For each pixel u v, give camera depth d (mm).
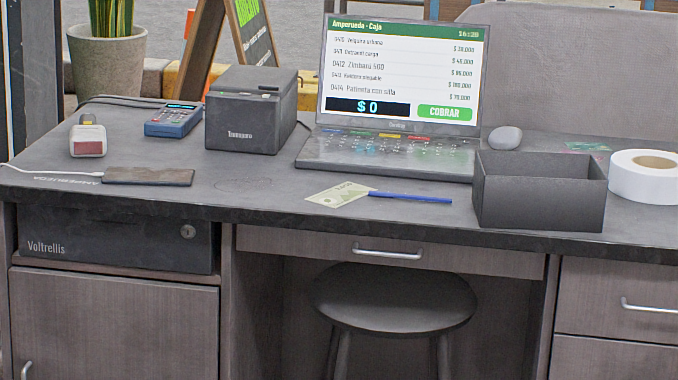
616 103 2539
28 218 2072
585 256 1898
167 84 5210
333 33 2341
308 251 2031
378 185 2091
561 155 2017
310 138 2276
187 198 1984
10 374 2165
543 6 2524
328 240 2019
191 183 2039
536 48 2540
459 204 2017
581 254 1897
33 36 2957
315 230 1952
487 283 2554
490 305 2570
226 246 2040
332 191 2048
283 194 2025
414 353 2634
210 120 2215
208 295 2053
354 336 2642
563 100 2541
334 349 2355
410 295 2177
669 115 2540
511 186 1891
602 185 1890
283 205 1973
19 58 2906
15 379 2167
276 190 2042
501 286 2552
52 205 2008
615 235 1912
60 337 2124
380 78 2335
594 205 1901
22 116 2955
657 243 1887
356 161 2155
